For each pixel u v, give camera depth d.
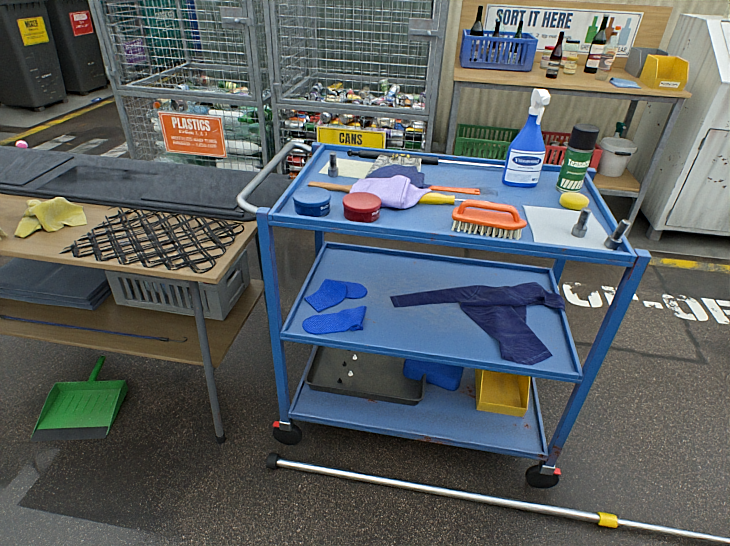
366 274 1.507
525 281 1.509
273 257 1.110
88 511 1.330
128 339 1.461
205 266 1.124
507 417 1.468
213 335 1.491
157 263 1.127
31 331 1.475
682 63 2.375
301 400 1.493
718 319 2.181
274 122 2.738
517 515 1.368
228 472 1.447
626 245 0.973
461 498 1.383
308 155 2.838
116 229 1.255
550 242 1.001
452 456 1.524
